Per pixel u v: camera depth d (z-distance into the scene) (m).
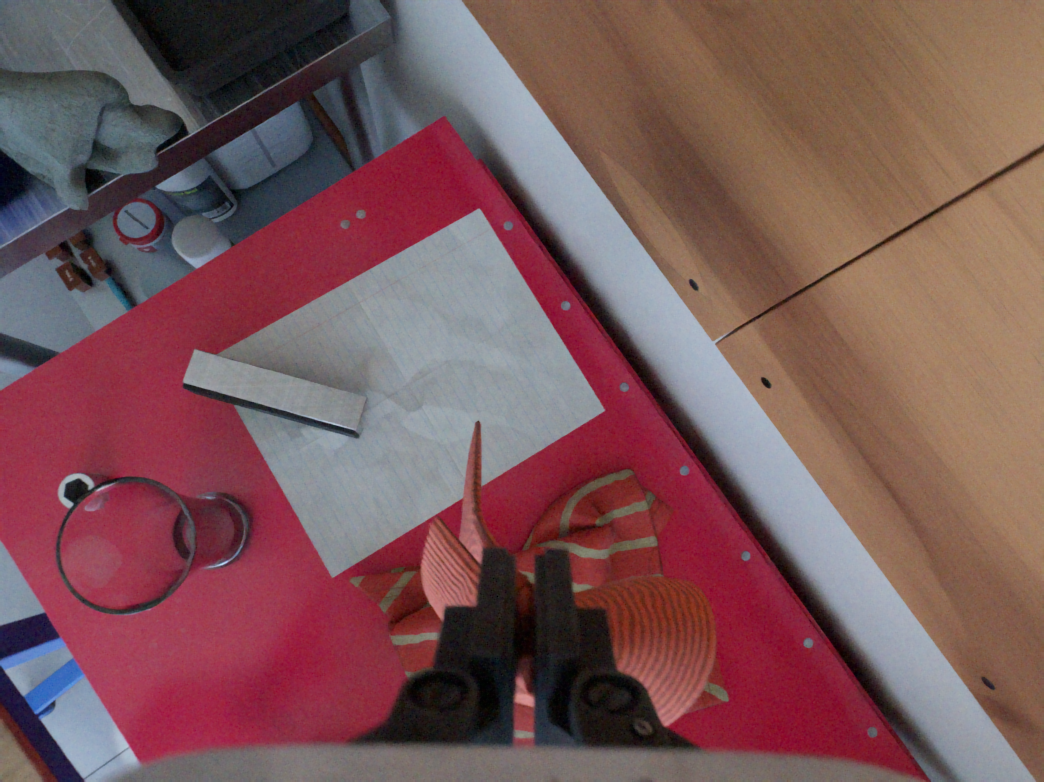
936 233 0.247
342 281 0.626
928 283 0.264
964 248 0.240
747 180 0.323
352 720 0.577
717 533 0.617
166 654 0.575
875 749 0.600
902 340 0.296
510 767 0.079
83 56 0.635
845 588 0.567
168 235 1.226
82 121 0.558
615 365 0.631
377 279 0.628
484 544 0.212
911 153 0.236
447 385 0.619
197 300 0.616
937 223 0.244
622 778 0.077
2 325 1.444
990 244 0.230
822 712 0.601
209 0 0.645
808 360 0.371
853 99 0.243
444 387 0.619
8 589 1.376
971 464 0.306
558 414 0.622
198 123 0.633
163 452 0.597
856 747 0.599
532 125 0.556
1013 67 0.190
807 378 0.383
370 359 0.618
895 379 0.316
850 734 0.600
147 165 0.607
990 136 0.208
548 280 0.638
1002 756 0.501
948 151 0.223
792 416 0.425
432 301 0.629
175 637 0.577
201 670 0.575
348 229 0.633
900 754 0.600
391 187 0.641
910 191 0.246
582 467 0.617
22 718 0.718
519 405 0.621
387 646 0.586
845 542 0.515
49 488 0.587
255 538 0.592
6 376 1.431
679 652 0.204
